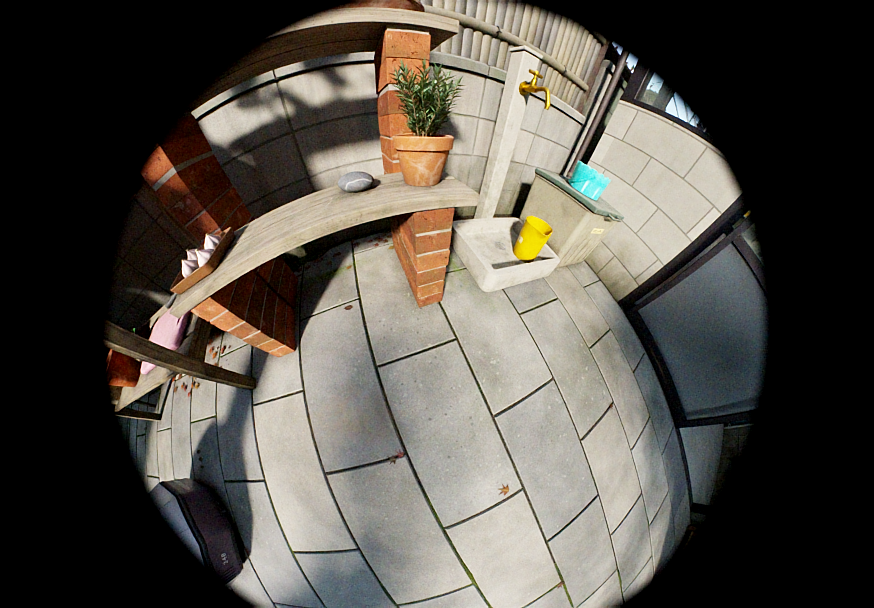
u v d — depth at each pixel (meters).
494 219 0.805
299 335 0.576
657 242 0.431
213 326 0.533
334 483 0.359
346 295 0.665
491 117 0.446
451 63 0.215
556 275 0.819
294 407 0.451
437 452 0.442
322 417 0.453
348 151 0.442
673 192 0.246
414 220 0.328
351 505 0.332
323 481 0.356
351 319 0.618
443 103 0.159
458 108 0.397
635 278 0.626
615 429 0.457
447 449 0.448
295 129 0.272
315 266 0.736
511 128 0.382
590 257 0.890
